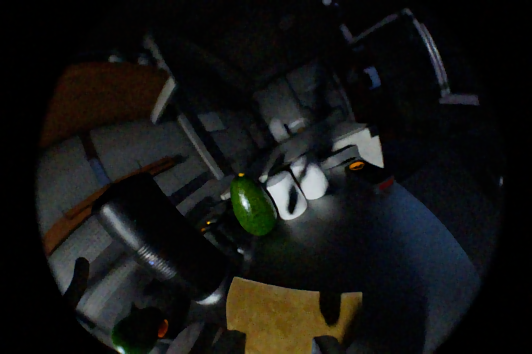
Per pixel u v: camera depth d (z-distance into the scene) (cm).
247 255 17.5
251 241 20.1
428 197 15.2
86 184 11.4
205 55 55.0
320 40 104.2
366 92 182.2
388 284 5.5
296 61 124.4
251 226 16.3
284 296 7.4
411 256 5.7
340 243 11.5
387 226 9.4
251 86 142.0
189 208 38.4
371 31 14.6
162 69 20.6
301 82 150.7
